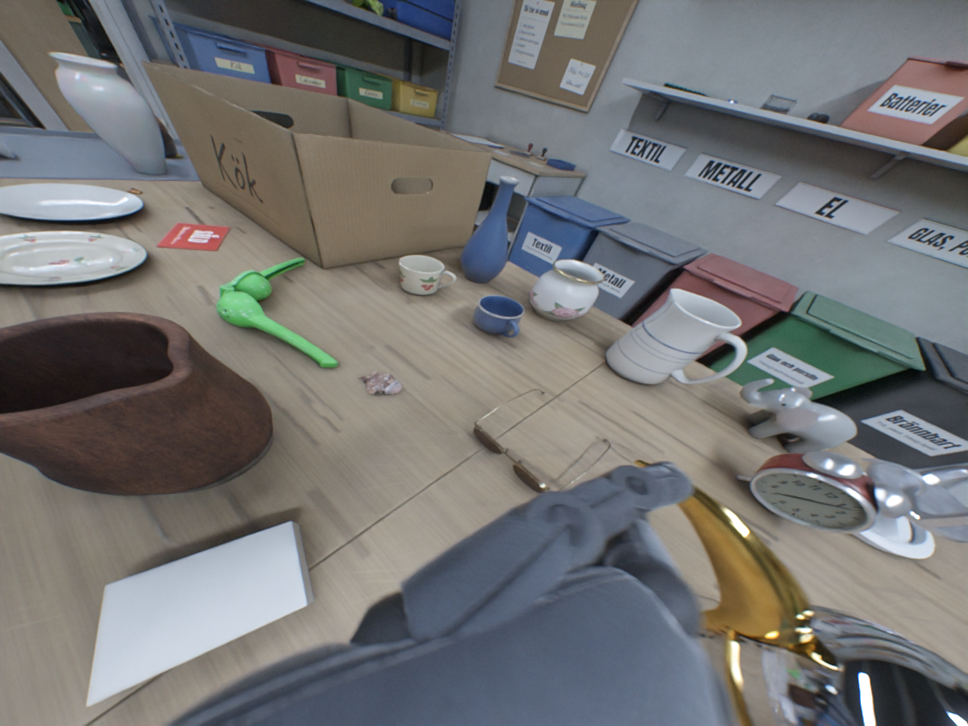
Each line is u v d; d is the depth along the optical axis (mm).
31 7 1914
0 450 152
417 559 263
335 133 789
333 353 416
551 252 1734
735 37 1253
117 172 767
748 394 445
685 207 1664
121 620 187
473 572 64
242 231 600
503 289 654
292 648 210
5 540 218
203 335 391
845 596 320
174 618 192
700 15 1279
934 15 983
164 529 242
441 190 594
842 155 1244
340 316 476
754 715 137
